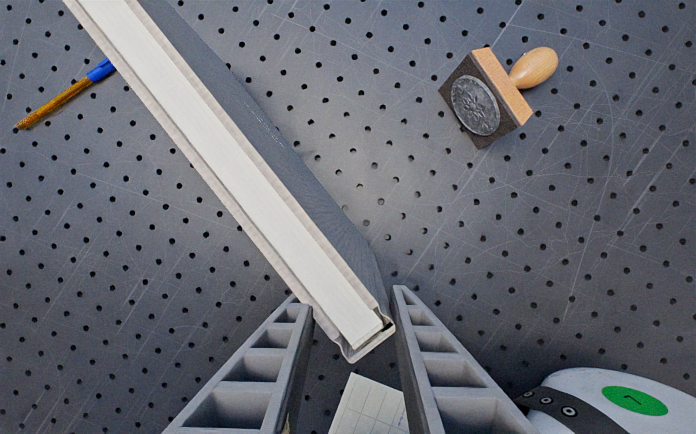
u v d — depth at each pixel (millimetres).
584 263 292
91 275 319
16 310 322
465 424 66
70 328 319
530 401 196
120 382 317
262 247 101
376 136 300
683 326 288
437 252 299
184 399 318
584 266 292
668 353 289
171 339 314
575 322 293
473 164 296
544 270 294
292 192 106
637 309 290
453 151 297
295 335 84
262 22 305
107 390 318
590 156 290
